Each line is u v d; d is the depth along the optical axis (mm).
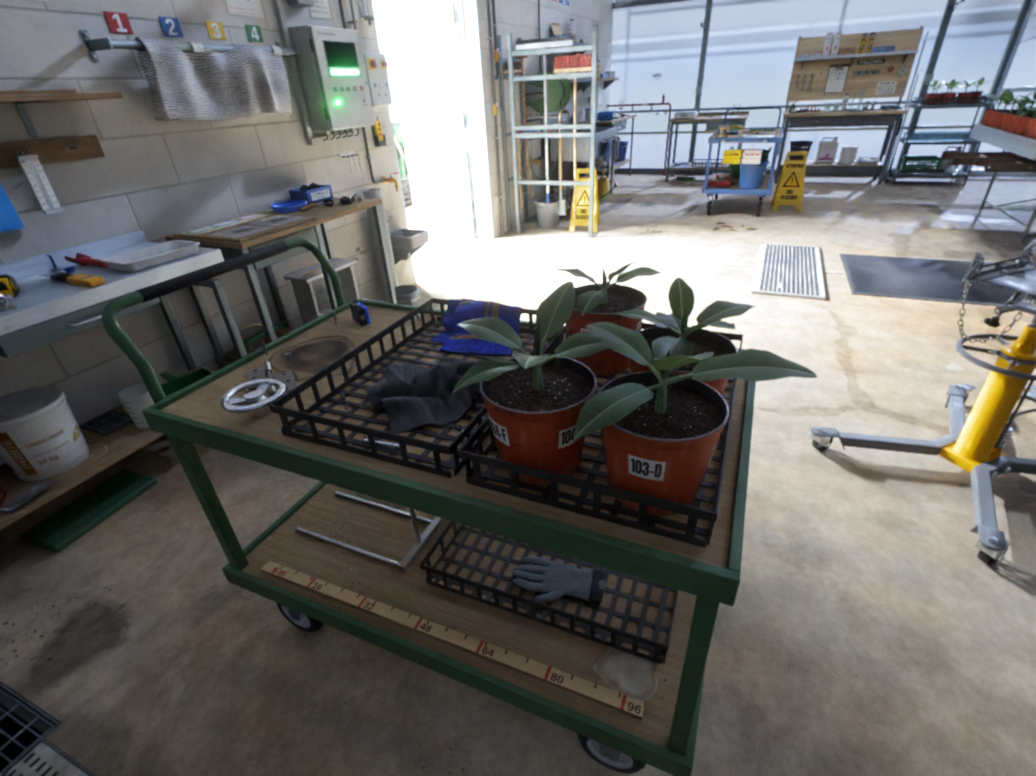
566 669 1087
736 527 736
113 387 2274
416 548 1368
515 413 756
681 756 929
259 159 2740
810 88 7045
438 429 1005
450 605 1235
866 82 6789
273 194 2854
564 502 794
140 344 2347
